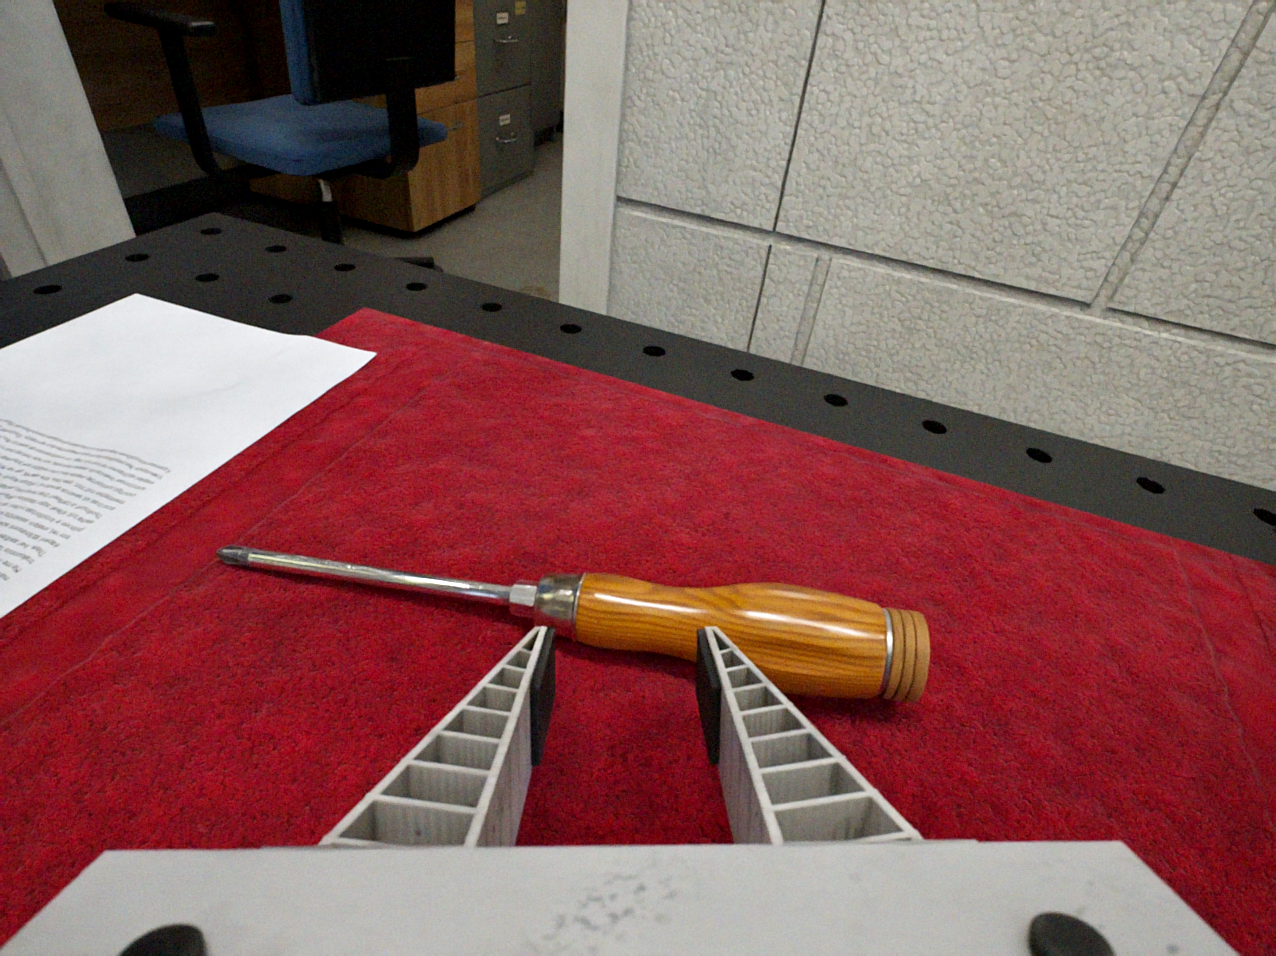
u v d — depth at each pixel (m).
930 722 0.207
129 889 0.063
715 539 0.260
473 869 0.065
